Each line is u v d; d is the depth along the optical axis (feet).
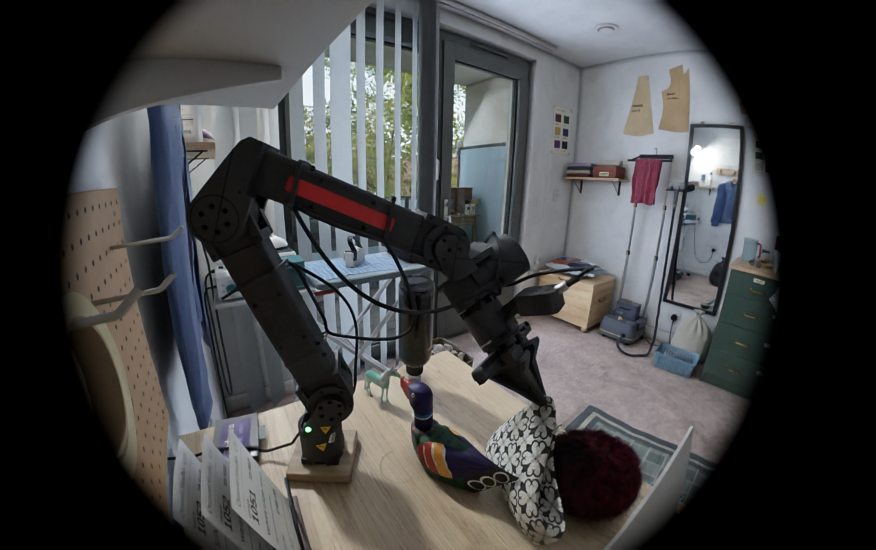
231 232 0.998
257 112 4.821
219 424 1.559
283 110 5.202
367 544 1.063
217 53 0.718
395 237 1.187
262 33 0.637
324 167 5.379
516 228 9.207
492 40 7.067
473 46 7.041
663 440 4.826
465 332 8.956
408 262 5.155
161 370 1.673
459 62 6.987
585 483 1.050
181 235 1.709
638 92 7.923
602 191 9.314
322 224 5.458
